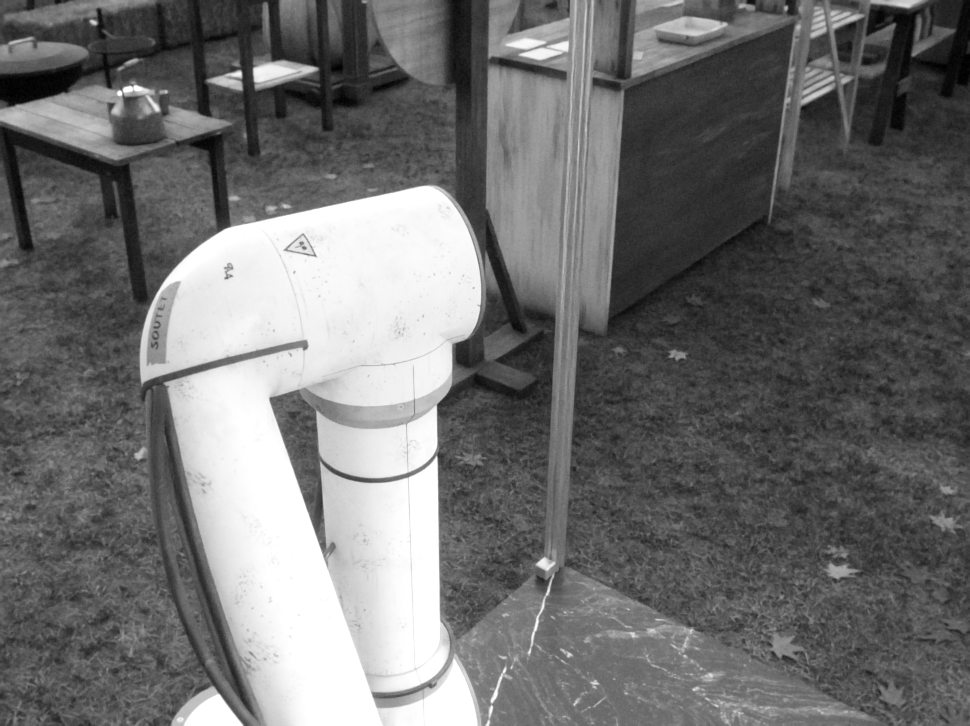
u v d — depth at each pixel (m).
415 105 6.317
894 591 2.757
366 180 5.244
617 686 1.268
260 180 5.215
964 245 4.703
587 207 3.749
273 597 0.676
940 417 3.468
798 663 2.538
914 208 5.034
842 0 5.587
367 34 6.142
